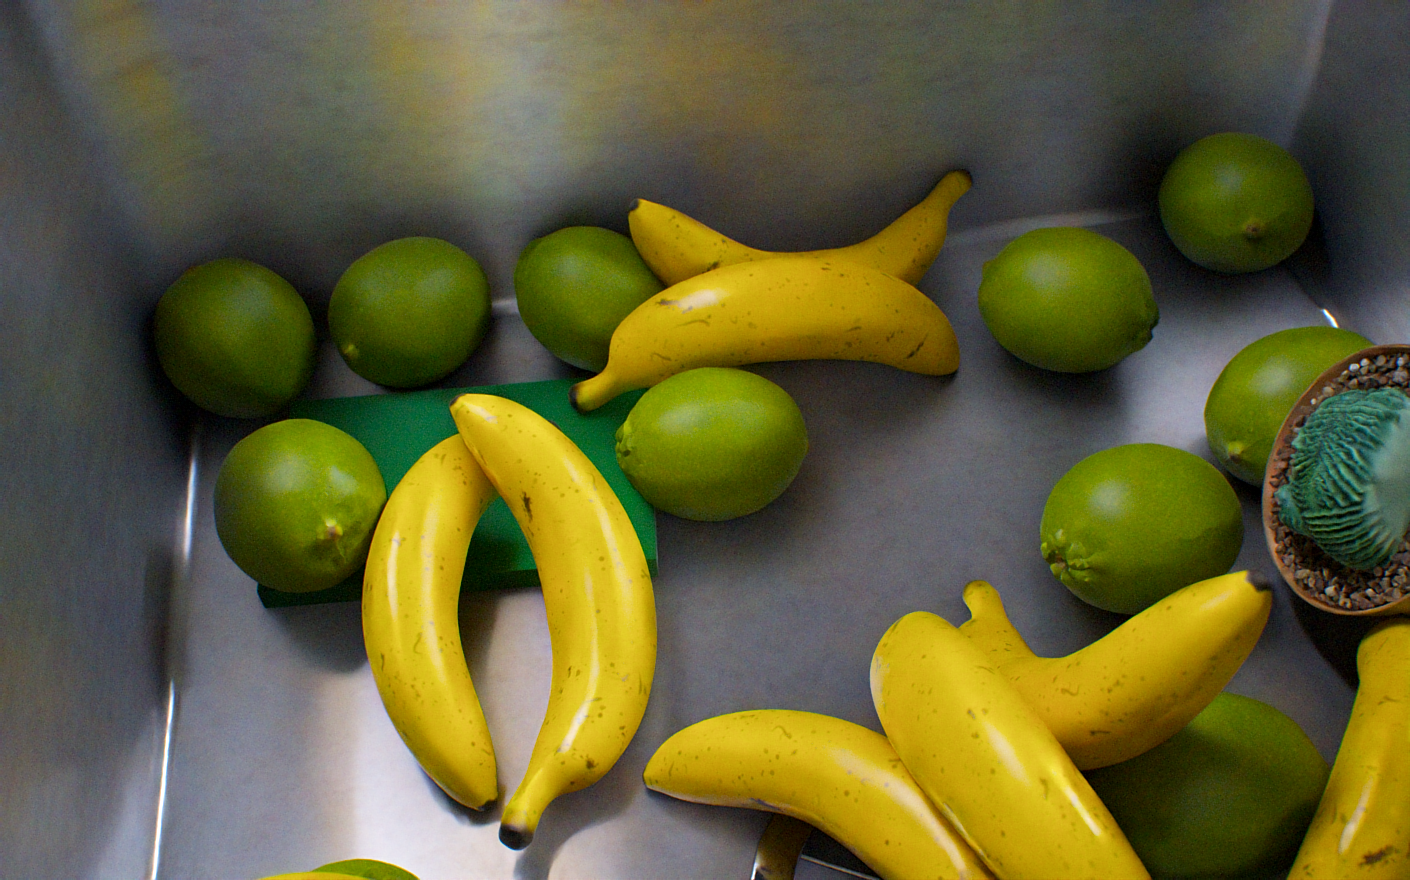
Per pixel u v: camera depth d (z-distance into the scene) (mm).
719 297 535
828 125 597
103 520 485
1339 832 379
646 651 478
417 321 565
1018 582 520
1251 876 410
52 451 453
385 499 510
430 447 569
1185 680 363
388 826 470
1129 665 369
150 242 565
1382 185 558
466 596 532
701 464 505
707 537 543
